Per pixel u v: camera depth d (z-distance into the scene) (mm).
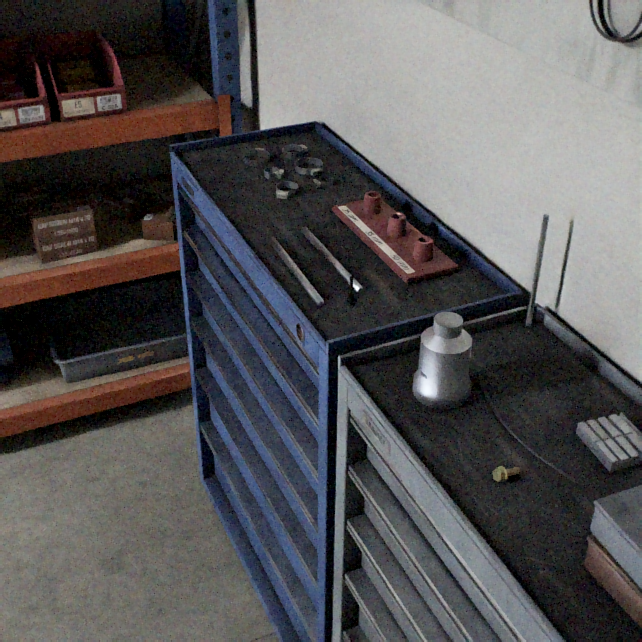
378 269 1365
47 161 2476
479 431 1055
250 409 1653
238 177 1636
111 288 2765
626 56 998
